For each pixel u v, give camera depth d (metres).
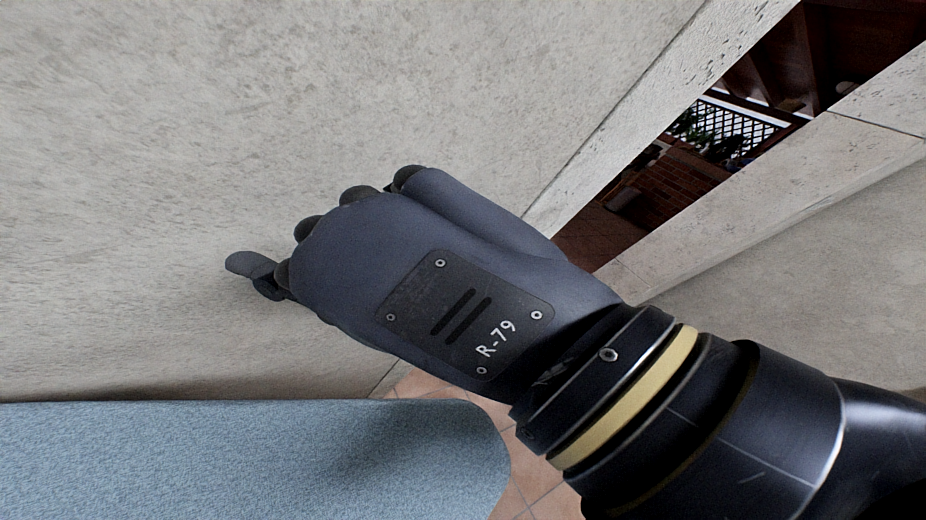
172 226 0.161
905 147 0.674
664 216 3.378
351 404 0.258
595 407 0.056
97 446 0.188
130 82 0.105
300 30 0.110
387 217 0.087
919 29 1.741
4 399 0.240
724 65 0.208
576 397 0.058
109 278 0.175
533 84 0.167
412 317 0.081
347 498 0.208
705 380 0.054
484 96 0.162
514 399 0.082
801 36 2.286
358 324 0.087
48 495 0.168
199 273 0.198
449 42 0.132
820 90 3.041
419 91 0.147
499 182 0.233
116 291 0.186
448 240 0.084
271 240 0.197
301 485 0.206
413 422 0.262
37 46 0.091
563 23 0.144
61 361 0.225
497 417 1.108
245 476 0.200
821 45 2.404
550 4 0.134
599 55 0.167
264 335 0.310
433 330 0.079
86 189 0.130
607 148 0.242
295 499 0.199
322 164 0.162
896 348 0.948
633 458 0.051
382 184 0.190
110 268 0.169
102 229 0.148
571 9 0.139
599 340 0.065
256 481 0.200
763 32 0.194
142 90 0.108
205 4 0.096
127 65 0.101
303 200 0.178
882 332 0.966
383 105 0.146
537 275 0.079
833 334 1.051
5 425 0.183
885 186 0.930
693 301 1.384
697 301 1.371
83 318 0.195
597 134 0.222
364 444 0.237
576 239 2.652
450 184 0.093
